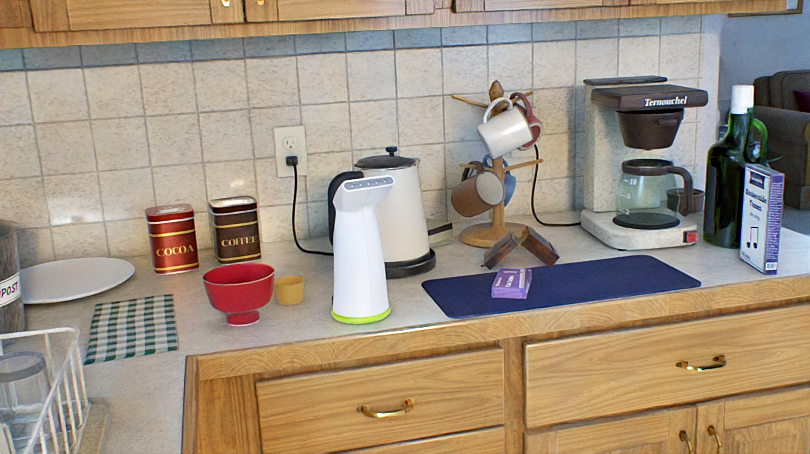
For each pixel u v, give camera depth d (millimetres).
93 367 1213
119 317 1407
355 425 1343
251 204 1683
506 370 1411
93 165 1726
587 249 1689
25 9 1360
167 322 1377
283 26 1467
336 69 1800
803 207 5460
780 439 1570
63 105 1684
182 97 1736
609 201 1808
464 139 1910
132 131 1728
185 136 1757
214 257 1755
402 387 1347
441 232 1769
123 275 1619
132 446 979
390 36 1811
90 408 1071
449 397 1373
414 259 1570
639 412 1493
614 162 1787
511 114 1650
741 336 1488
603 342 1420
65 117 1690
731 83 5172
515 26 1874
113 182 1744
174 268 1650
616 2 1585
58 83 1672
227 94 1757
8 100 1657
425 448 1385
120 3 1374
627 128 1646
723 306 1438
